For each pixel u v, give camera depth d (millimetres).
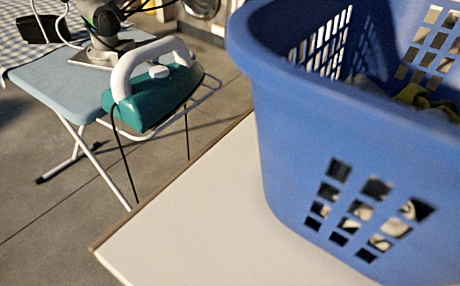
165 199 440
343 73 660
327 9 450
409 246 275
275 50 356
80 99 628
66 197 1464
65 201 1446
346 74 670
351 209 369
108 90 564
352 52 642
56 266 1221
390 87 675
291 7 352
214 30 2613
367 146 224
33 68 704
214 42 2695
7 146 1685
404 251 285
